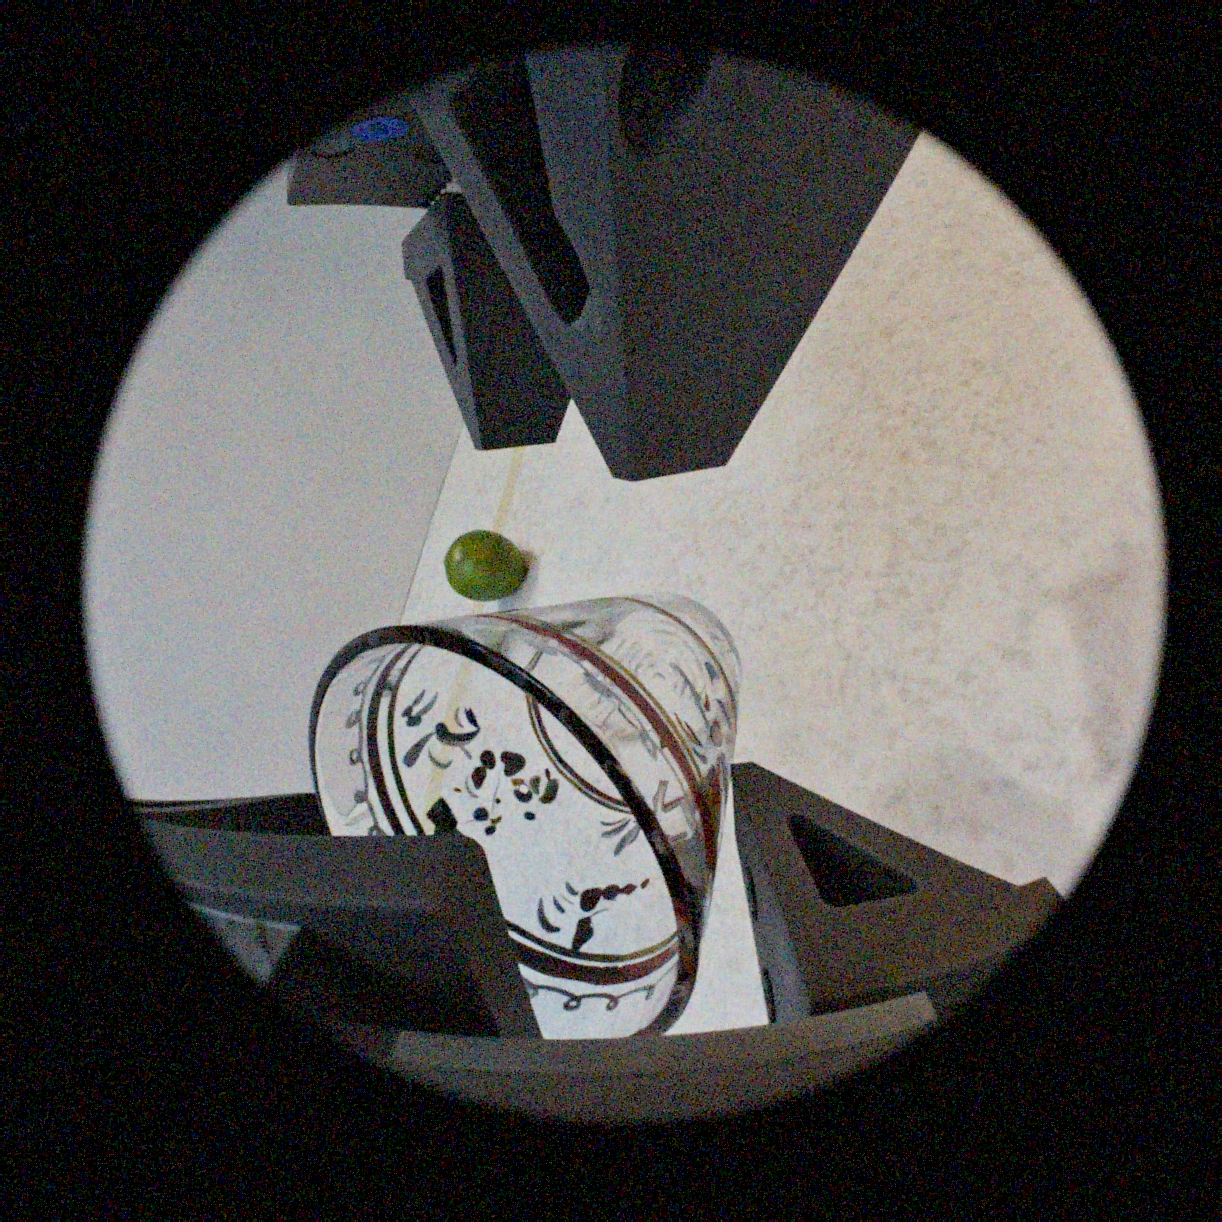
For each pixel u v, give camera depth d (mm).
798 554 268
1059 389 194
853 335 291
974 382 226
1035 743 164
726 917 224
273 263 578
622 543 381
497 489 590
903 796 191
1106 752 144
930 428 237
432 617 595
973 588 199
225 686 505
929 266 266
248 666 526
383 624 654
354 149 53
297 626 573
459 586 429
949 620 202
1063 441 188
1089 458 178
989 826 165
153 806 61
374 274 691
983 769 174
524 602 454
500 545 436
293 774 545
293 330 598
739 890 225
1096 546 168
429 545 692
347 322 655
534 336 89
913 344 259
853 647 229
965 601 200
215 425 522
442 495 729
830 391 290
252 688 526
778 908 52
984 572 198
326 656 594
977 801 171
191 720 473
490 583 429
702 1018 210
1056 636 171
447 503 700
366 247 683
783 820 66
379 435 679
